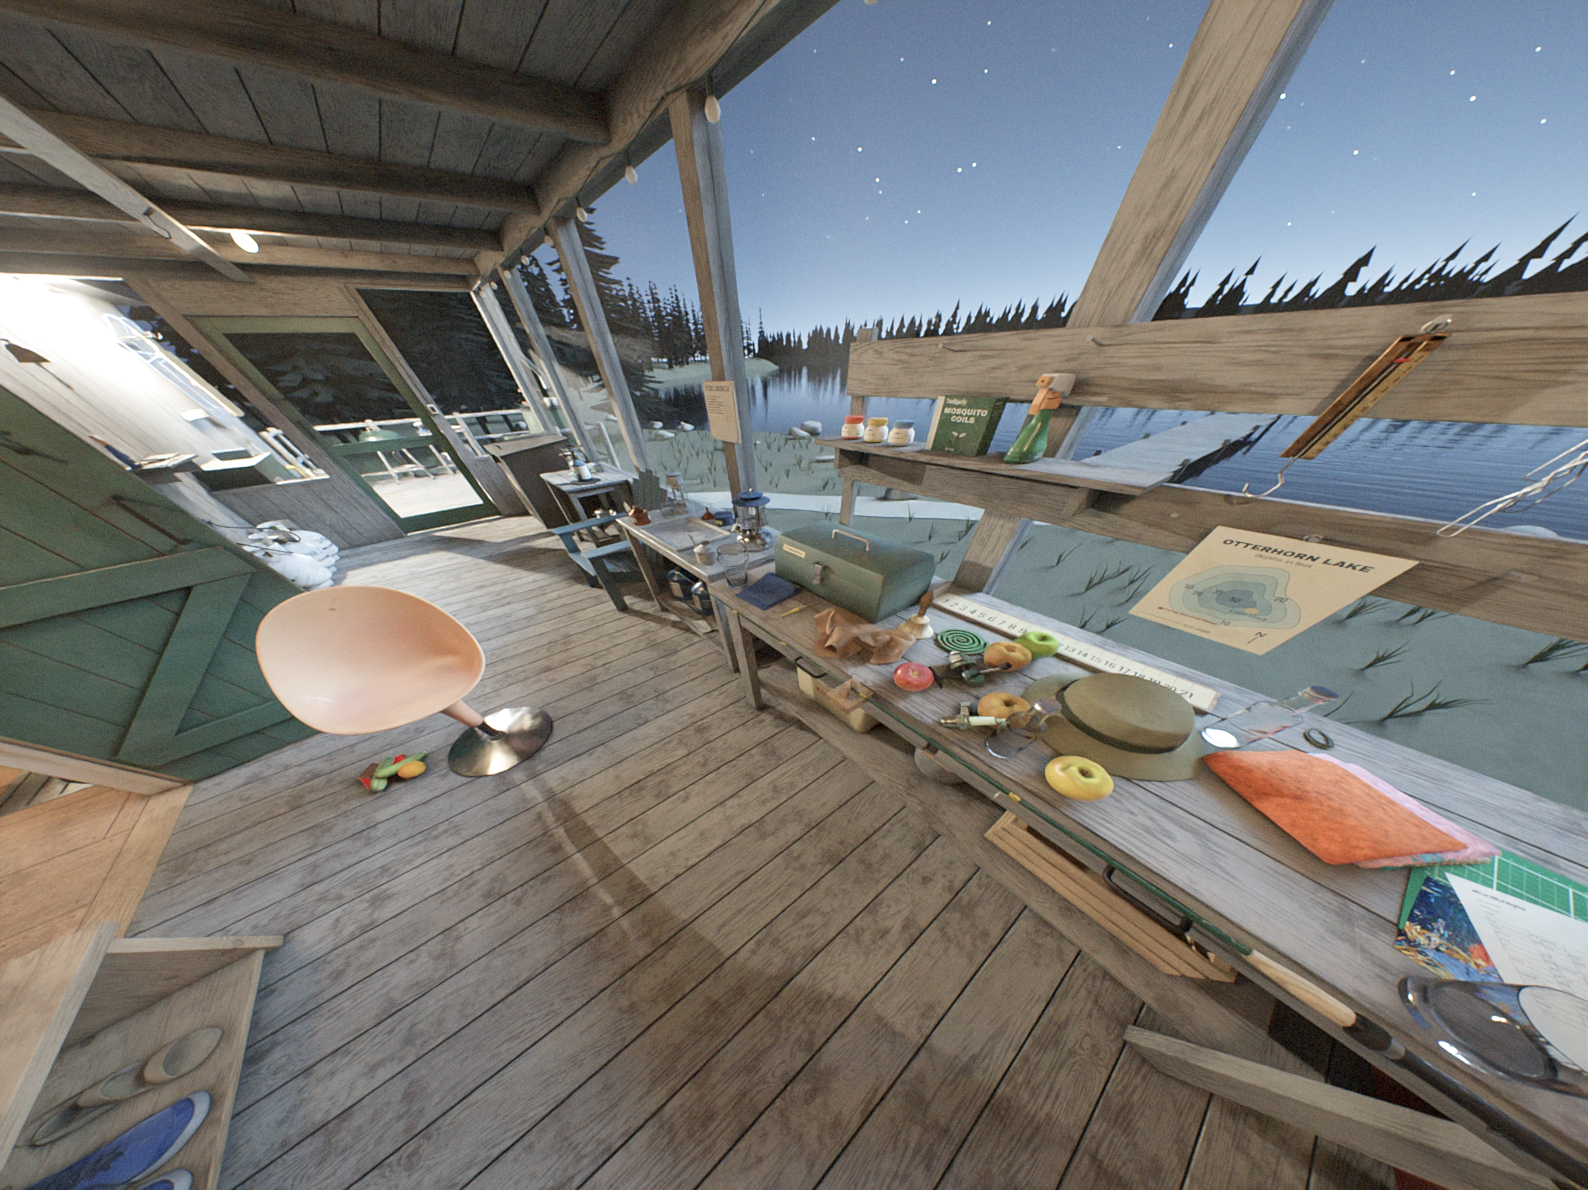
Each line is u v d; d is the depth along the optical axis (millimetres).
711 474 7304
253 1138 795
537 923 1085
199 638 1267
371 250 2265
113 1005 880
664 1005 937
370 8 773
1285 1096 575
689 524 1798
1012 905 1079
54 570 1031
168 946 876
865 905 1092
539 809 1365
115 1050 876
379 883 1186
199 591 1207
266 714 1504
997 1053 854
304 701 1102
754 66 813
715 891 1134
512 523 3911
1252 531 578
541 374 3750
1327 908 444
